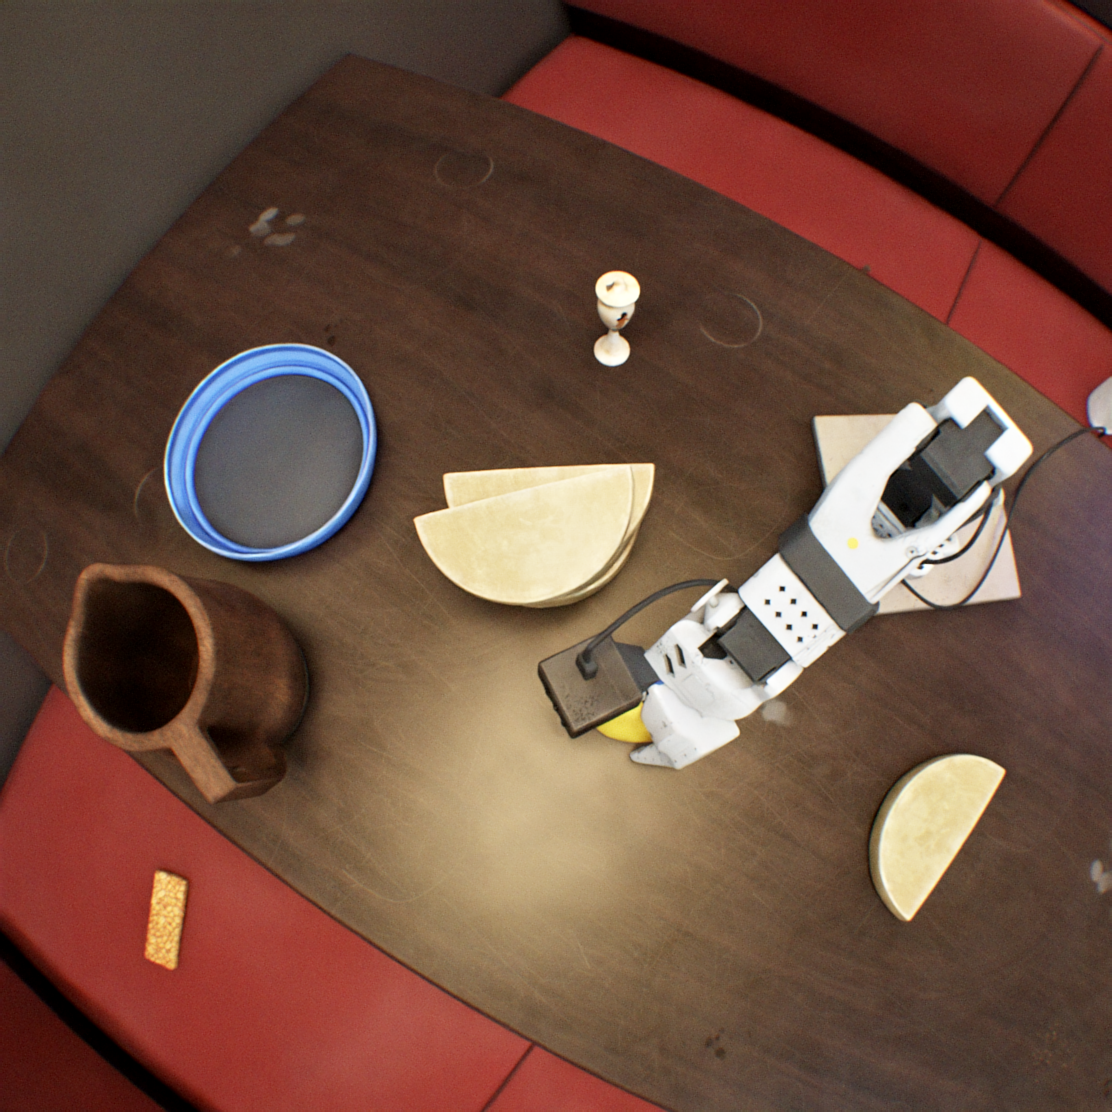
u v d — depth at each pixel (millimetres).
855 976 530
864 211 993
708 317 638
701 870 548
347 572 591
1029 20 594
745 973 532
